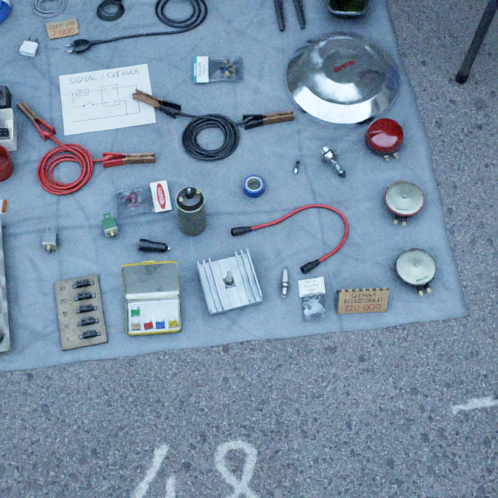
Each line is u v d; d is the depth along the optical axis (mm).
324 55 2114
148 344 1853
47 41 2192
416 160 2043
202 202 1873
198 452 1757
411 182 1985
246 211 1987
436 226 1969
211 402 1801
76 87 2131
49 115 2099
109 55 2174
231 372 1828
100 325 1861
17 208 1991
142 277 1864
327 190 2010
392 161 2042
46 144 2064
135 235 1961
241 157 2048
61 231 1966
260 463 1748
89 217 1981
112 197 2003
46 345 1852
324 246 1949
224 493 1723
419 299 1894
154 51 2178
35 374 1827
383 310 1877
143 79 2141
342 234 1961
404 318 1876
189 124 2078
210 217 1980
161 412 1792
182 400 1803
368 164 2039
